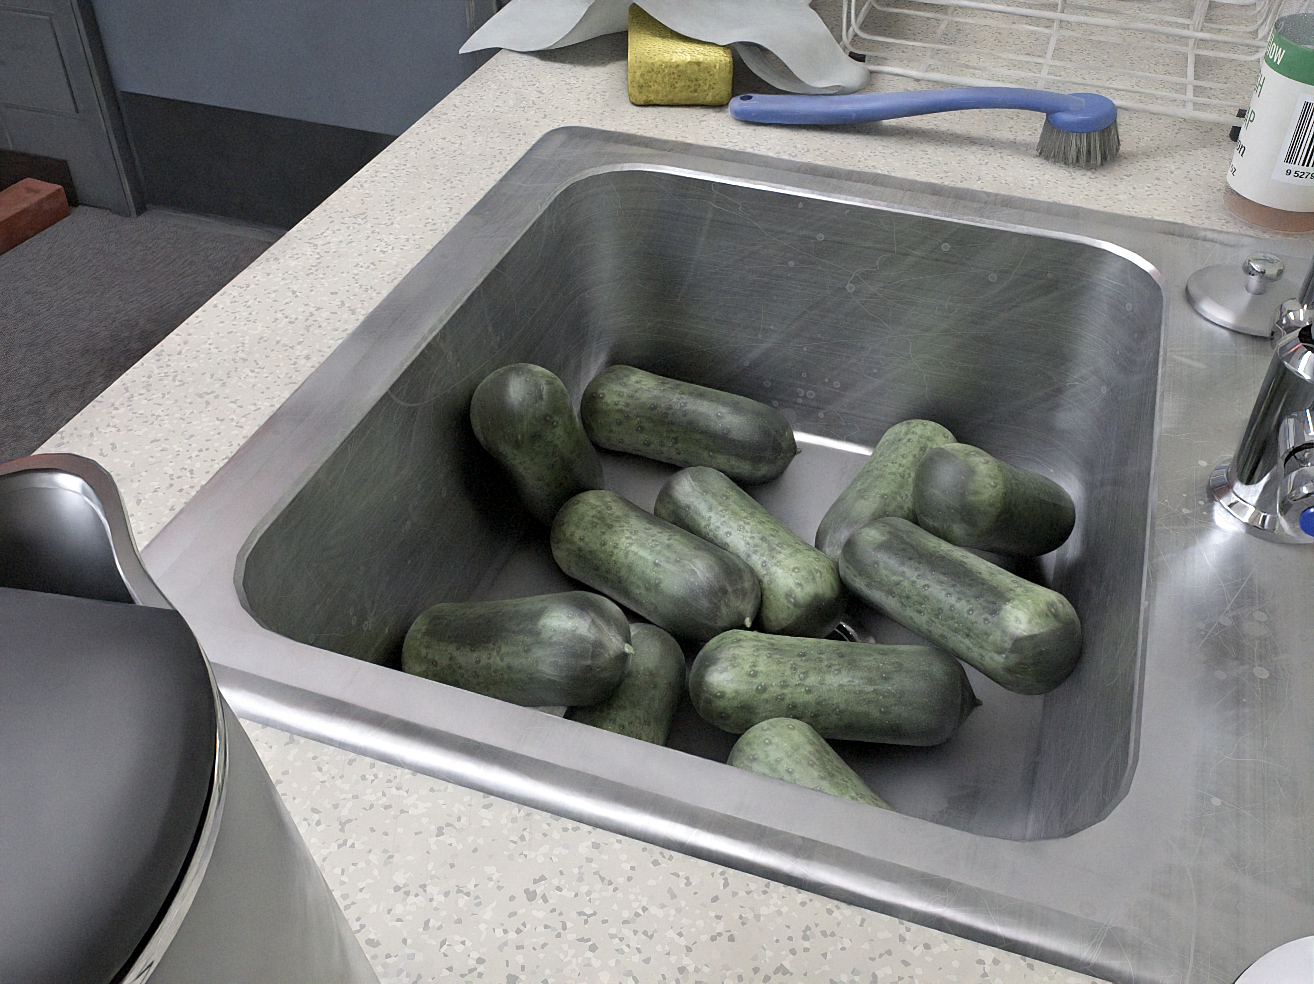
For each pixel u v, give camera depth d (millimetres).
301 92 2297
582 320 822
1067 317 744
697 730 662
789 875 400
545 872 403
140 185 2572
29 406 2087
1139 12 1002
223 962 170
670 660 640
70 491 222
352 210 736
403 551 646
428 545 672
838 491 811
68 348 2217
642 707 614
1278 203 713
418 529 658
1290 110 682
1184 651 475
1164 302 669
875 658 629
